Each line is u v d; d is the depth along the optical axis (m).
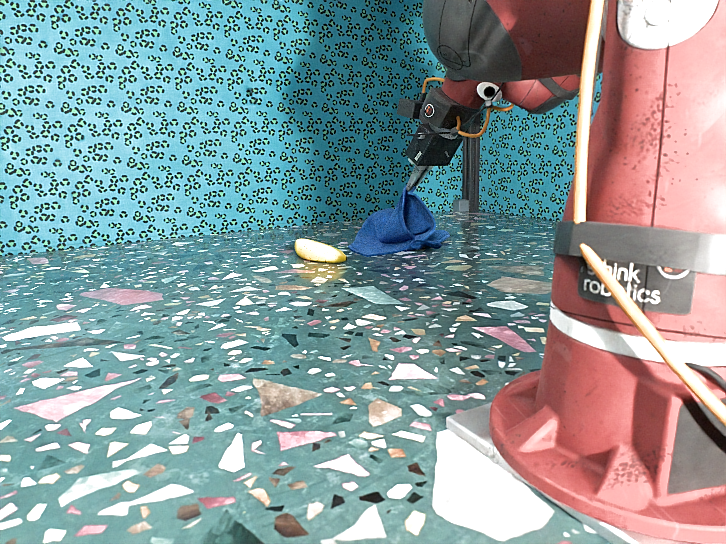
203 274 0.912
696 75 0.249
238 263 0.995
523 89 0.905
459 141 1.041
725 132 0.249
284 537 0.282
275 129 1.394
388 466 0.345
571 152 1.373
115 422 0.409
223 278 0.879
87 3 1.133
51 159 1.160
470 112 0.959
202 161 1.320
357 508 0.304
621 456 0.284
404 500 0.310
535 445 0.322
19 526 0.290
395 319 0.644
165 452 0.366
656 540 0.254
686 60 0.250
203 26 1.259
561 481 0.290
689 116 0.253
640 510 0.263
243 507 0.307
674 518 0.255
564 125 1.380
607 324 0.288
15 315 0.699
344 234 1.302
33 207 1.160
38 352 0.561
